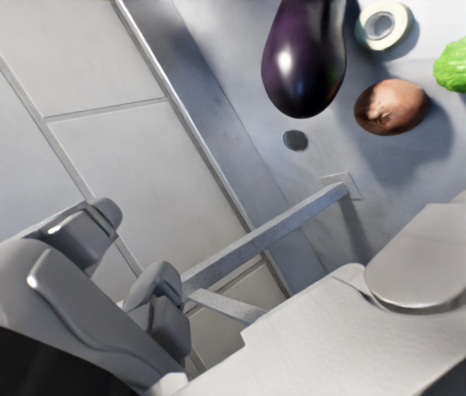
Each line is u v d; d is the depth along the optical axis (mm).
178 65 510
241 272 511
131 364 52
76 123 413
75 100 420
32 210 361
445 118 325
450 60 257
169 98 509
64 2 443
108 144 432
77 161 403
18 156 366
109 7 484
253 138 561
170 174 478
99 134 428
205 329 451
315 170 492
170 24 520
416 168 374
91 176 409
